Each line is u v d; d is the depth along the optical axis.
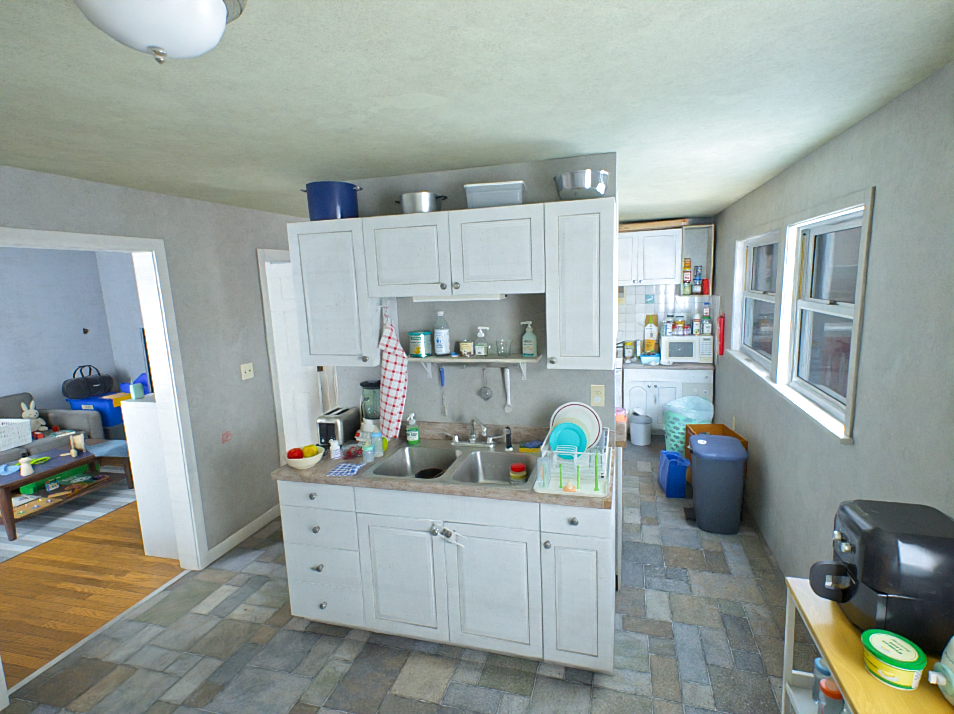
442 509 2.257
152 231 2.913
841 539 1.383
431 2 1.034
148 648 2.575
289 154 2.177
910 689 1.148
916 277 1.634
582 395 2.596
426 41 1.198
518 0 1.039
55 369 5.626
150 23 0.878
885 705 1.113
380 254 2.430
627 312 5.883
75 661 2.518
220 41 1.171
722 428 4.232
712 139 2.211
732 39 1.262
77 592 3.085
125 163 2.259
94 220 2.607
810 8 1.135
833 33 1.263
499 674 2.297
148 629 2.716
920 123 1.633
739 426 4.090
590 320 2.204
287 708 2.171
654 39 1.239
